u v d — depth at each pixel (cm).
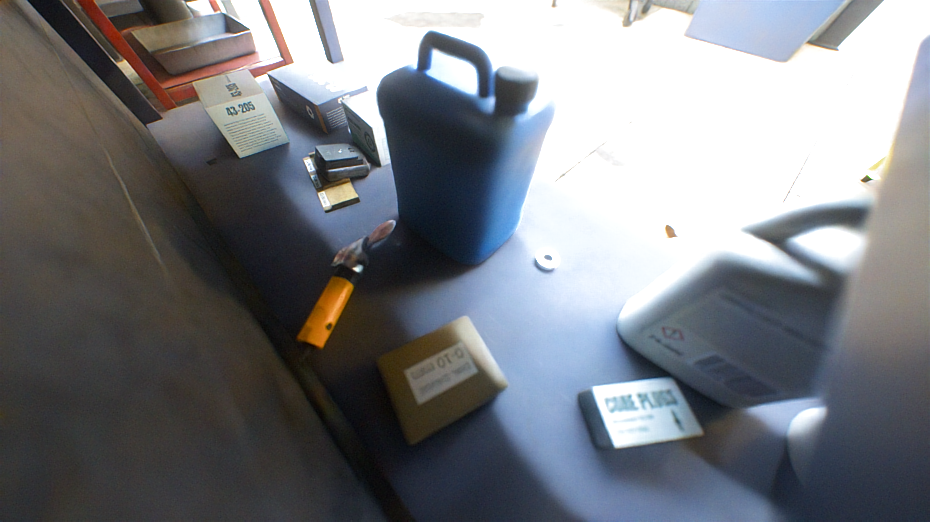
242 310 42.3
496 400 39.4
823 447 7.9
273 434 24.1
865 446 7.1
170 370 18.3
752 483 34.6
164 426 14.8
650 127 115.5
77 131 34.9
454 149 32.5
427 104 33.5
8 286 12.7
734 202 91.5
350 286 45.8
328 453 31.9
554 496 33.7
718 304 29.5
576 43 164.0
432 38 34.1
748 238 26.6
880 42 171.3
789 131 115.3
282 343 49.4
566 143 108.5
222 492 15.0
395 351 38.5
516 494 33.7
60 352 12.7
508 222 48.8
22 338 11.7
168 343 20.2
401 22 180.4
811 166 102.6
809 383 28.7
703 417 38.6
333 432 38.9
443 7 196.9
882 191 14.2
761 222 26.1
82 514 9.3
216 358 24.8
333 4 197.3
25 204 17.5
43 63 43.1
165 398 16.2
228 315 35.4
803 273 24.0
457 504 33.2
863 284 10.9
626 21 176.3
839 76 144.4
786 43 147.2
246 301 48.2
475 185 35.7
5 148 19.8
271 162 67.9
